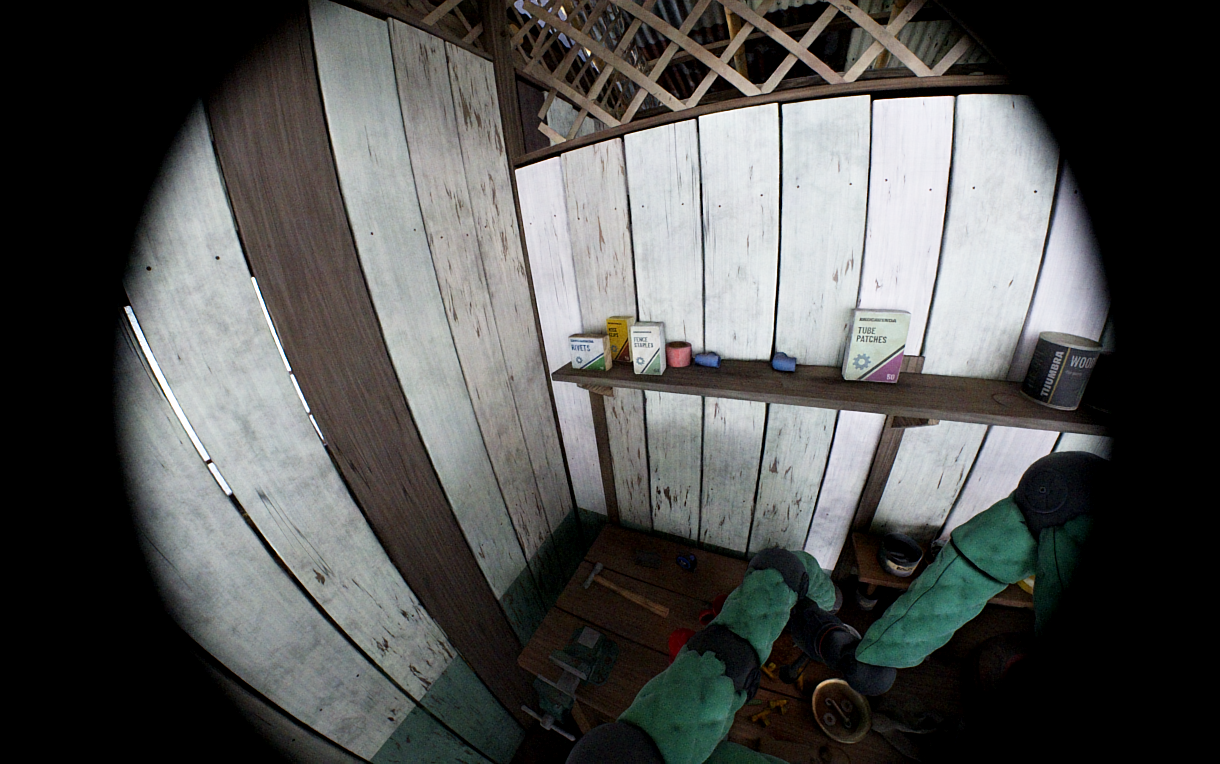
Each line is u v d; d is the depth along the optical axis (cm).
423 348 71.2
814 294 68.6
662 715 28.4
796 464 86.8
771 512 96.8
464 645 86.0
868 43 150.8
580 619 95.2
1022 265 47.0
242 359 40.6
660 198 75.0
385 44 50.7
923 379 60.1
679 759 24.8
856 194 57.1
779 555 48.1
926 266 56.0
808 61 51.9
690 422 97.0
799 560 47.9
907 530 78.4
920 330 60.9
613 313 93.6
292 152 42.2
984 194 46.1
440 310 74.2
